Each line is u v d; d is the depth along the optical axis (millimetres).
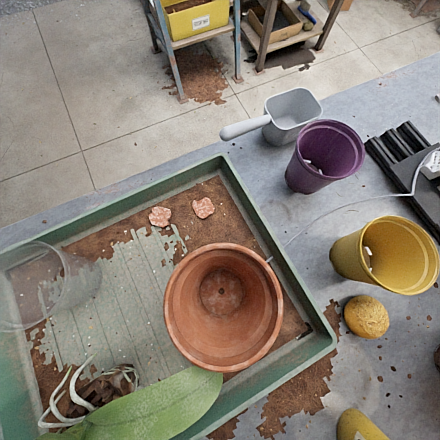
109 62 1614
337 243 361
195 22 1224
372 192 416
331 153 378
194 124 1475
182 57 1644
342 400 318
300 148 383
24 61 1596
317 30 1570
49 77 1559
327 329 300
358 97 482
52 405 224
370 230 338
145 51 1654
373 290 364
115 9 1778
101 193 401
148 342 330
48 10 1755
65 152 1389
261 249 371
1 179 1324
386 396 321
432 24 1823
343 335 343
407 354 338
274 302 239
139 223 380
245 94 1560
